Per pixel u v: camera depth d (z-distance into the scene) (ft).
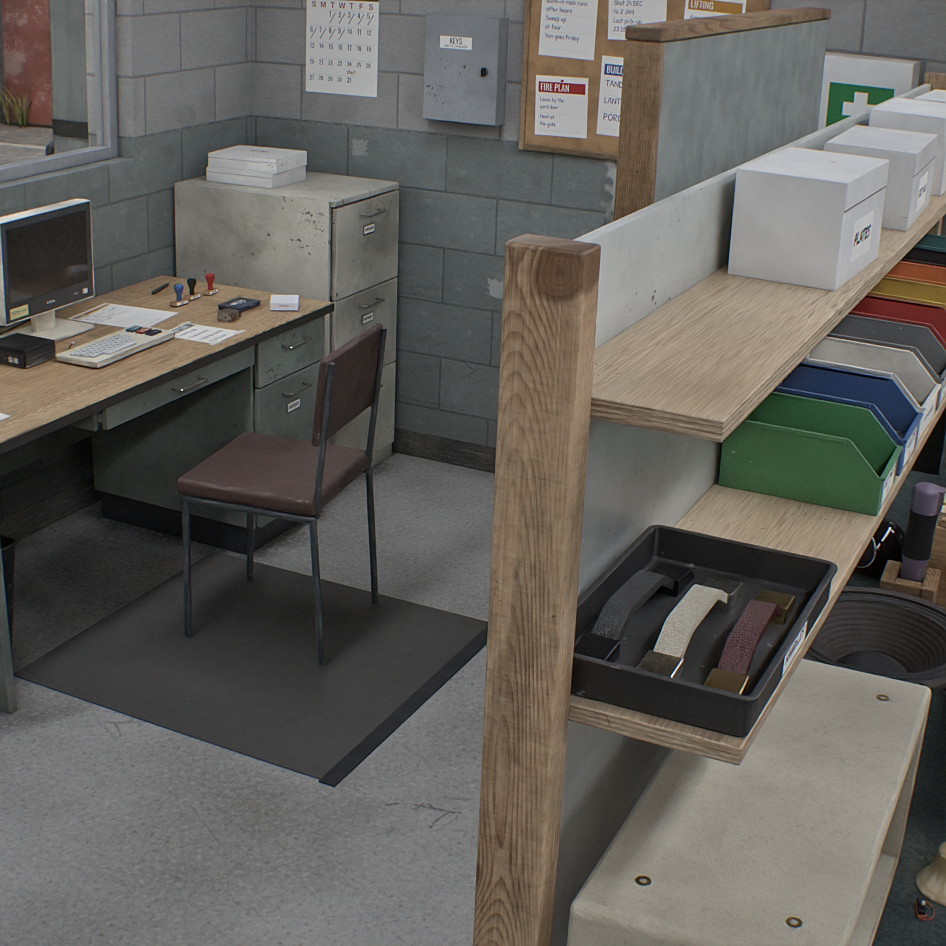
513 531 3.776
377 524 16.182
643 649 4.296
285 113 17.528
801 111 9.112
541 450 3.666
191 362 13.360
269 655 13.235
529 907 4.146
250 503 12.701
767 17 7.941
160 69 15.993
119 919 9.637
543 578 3.780
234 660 13.117
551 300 3.526
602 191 16.041
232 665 13.028
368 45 16.737
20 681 12.588
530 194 16.437
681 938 3.991
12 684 12.015
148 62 15.778
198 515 15.368
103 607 14.008
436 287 17.348
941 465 12.953
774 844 4.400
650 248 4.394
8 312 13.388
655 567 4.721
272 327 14.521
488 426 17.620
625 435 4.510
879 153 5.910
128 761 11.491
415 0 16.310
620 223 4.135
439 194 16.947
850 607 6.897
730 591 4.559
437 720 12.312
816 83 9.362
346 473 13.179
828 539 5.145
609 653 4.161
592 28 15.457
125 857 10.299
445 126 16.640
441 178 16.871
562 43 15.661
